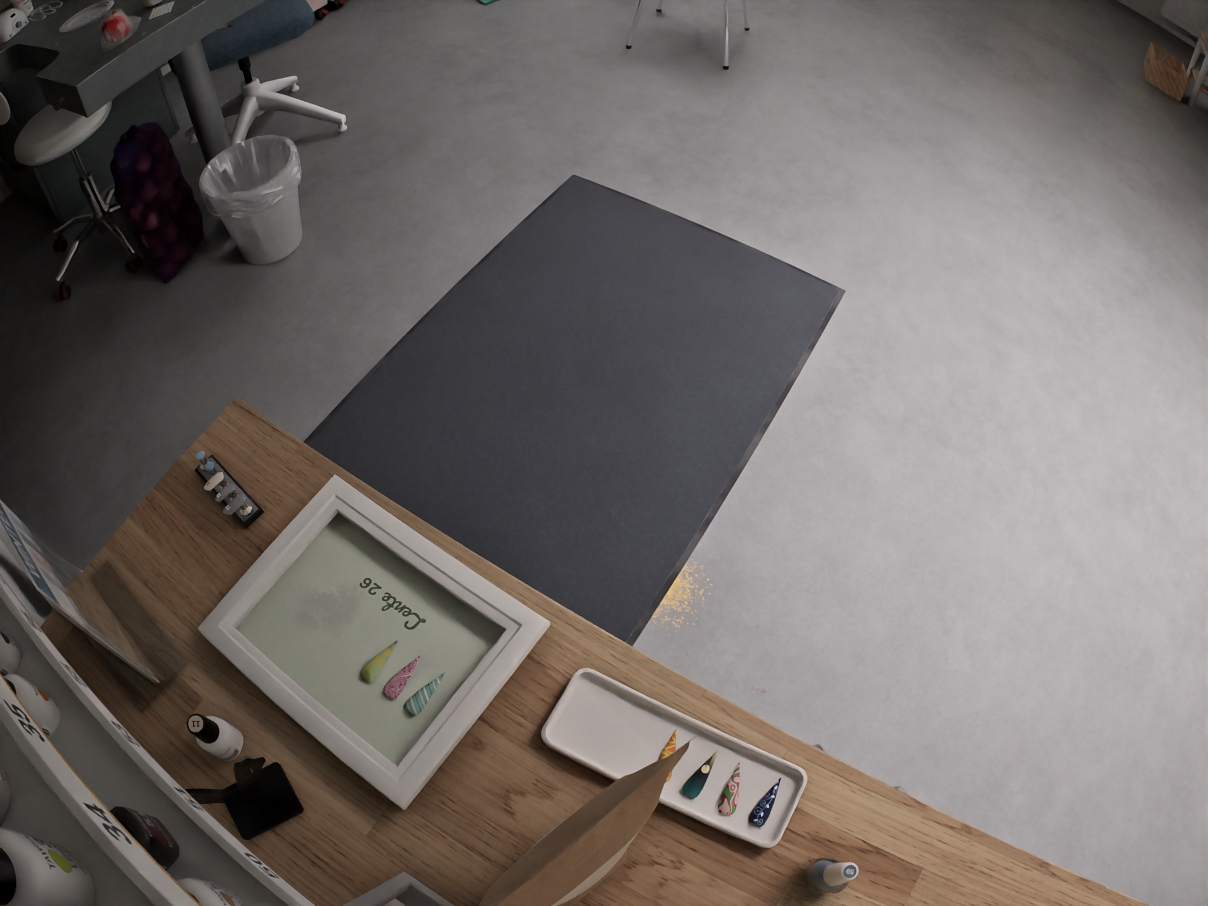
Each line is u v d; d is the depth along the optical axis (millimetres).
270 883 317
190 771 589
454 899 544
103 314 2068
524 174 2353
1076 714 1425
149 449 1800
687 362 1935
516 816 585
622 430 1825
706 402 1869
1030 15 3510
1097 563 1627
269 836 564
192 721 552
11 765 212
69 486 1737
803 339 1982
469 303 2041
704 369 1923
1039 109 2807
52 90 1491
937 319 2045
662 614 1588
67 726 363
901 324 2029
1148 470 1774
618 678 650
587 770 606
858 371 1935
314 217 2261
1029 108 2799
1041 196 2420
